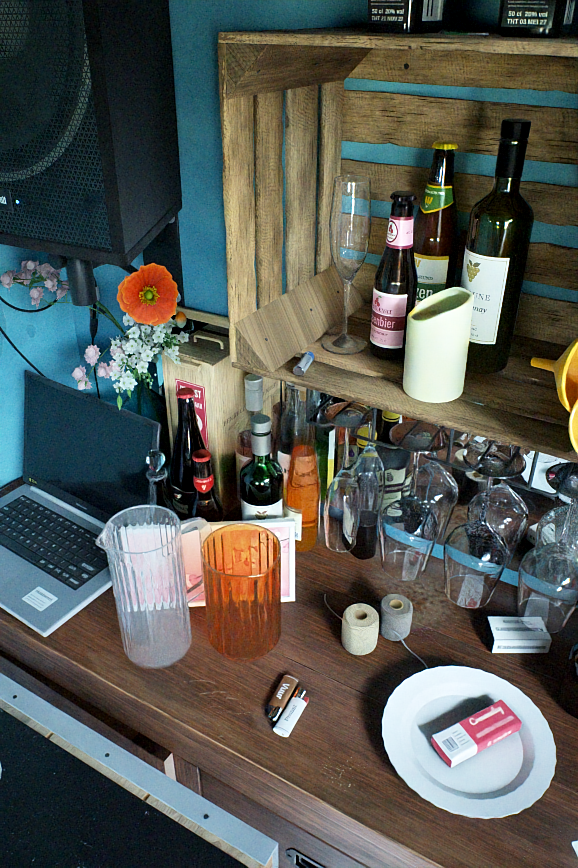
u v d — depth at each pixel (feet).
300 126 2.988
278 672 3.491
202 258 4.147
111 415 4.097
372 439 2.932
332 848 3.192
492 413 2.697
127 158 2.873
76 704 3.827
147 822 2.865
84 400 4.202
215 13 3.409
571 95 2.796
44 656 3.847
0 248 4.298
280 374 2.977
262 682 3.439
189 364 4.001
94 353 3.857
